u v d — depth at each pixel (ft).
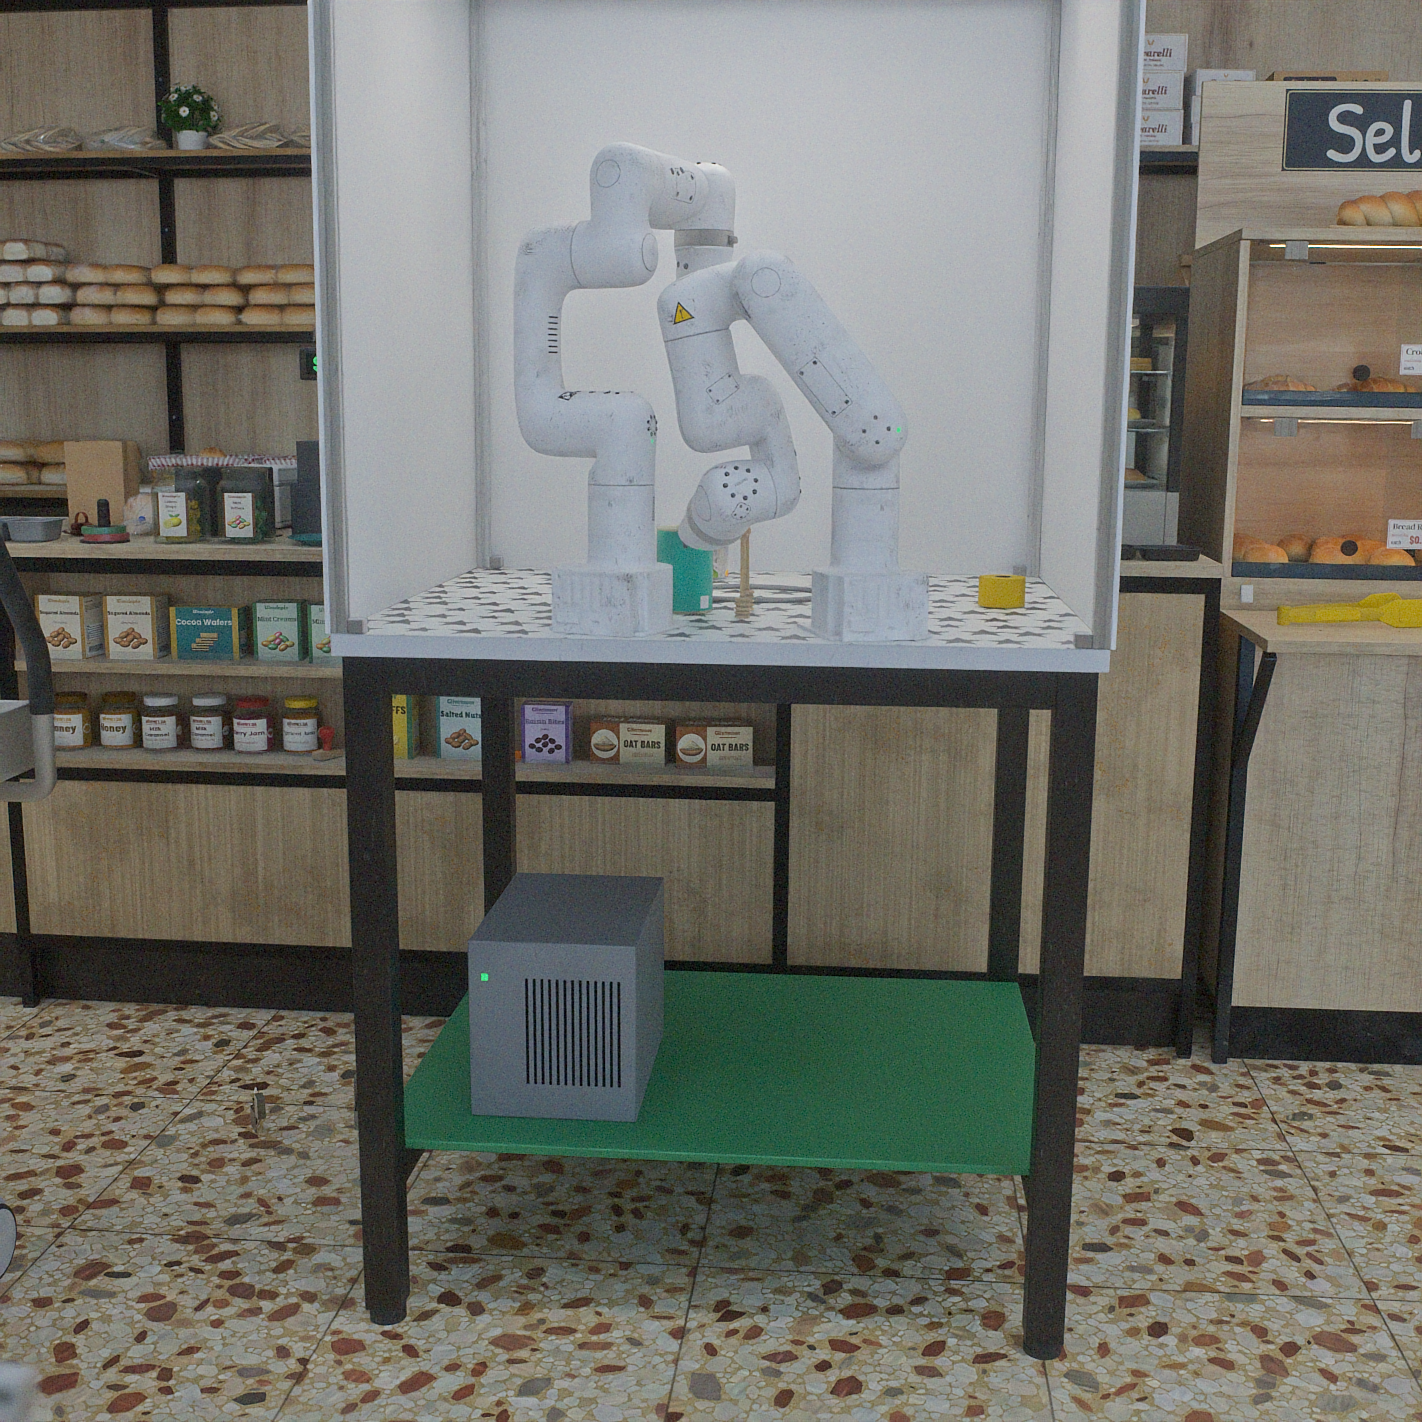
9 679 10.098
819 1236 7.742
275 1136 8.717
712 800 9.856
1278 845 9.548
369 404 6.842
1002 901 8.849
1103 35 6.671
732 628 6.646
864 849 9.827
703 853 9.918
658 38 8.383
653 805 9.893
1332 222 10.880
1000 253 8.442
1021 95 8.298
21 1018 10.304
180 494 9.905
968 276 8.475
